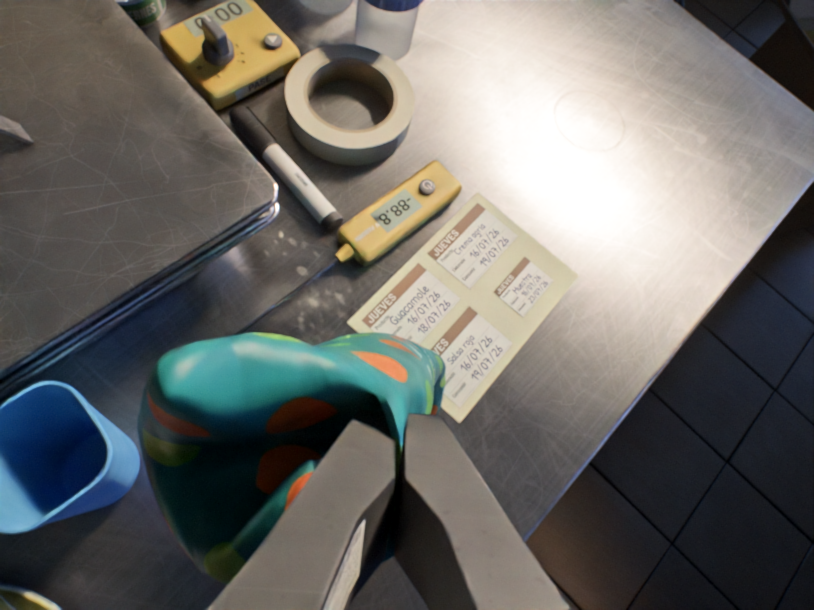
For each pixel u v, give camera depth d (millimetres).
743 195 542
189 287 425
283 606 87
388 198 458
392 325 438
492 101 537
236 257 440
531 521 402
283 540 98
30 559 347
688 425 1370
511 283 467
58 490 352
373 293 446
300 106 470
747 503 1319
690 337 1457
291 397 120
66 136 363
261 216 384
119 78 385
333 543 98
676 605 1211
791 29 1321
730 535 1285
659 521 1271
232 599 87
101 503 333
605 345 461
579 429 432
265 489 150
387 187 484
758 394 1427
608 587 1203
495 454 415
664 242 508
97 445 374
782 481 1351
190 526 144
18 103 366
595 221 505
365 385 125
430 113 520
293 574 92
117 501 366
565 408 436
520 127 530
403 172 492
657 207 521
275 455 150
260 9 503
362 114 508
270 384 117
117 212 349
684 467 1327
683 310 485
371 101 515
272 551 96
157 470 146
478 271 466
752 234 527
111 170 359
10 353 307
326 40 533
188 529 144
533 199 503
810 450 1392
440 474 115
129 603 347
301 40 528
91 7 399
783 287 1559
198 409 109
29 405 300
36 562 347
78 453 370
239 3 498
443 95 530
